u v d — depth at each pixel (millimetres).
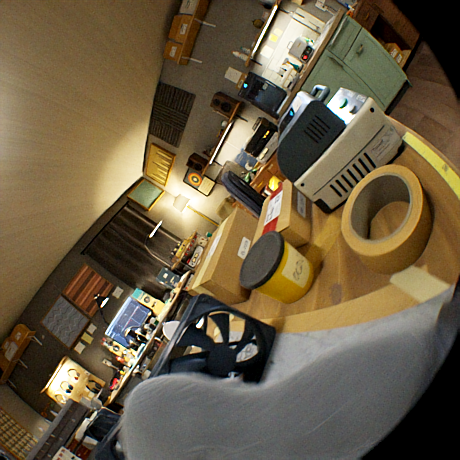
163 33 1193
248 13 801
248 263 247
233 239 393
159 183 3282
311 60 658
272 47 1007
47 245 1681
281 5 567
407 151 69
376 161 114
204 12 939
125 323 1777
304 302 174
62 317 1672
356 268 120
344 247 154
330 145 150
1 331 1027
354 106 104
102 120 1511
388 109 487
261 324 188
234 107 1563
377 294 77
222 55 1314
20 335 1166
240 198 742
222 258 355
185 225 3140
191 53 1421
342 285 129
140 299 2031
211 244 509
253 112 1671
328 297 140
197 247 2339
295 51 755
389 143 87
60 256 2067
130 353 1518
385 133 85
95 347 1655
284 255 186
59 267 2070
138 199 3079
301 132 163
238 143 2062
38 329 1465
